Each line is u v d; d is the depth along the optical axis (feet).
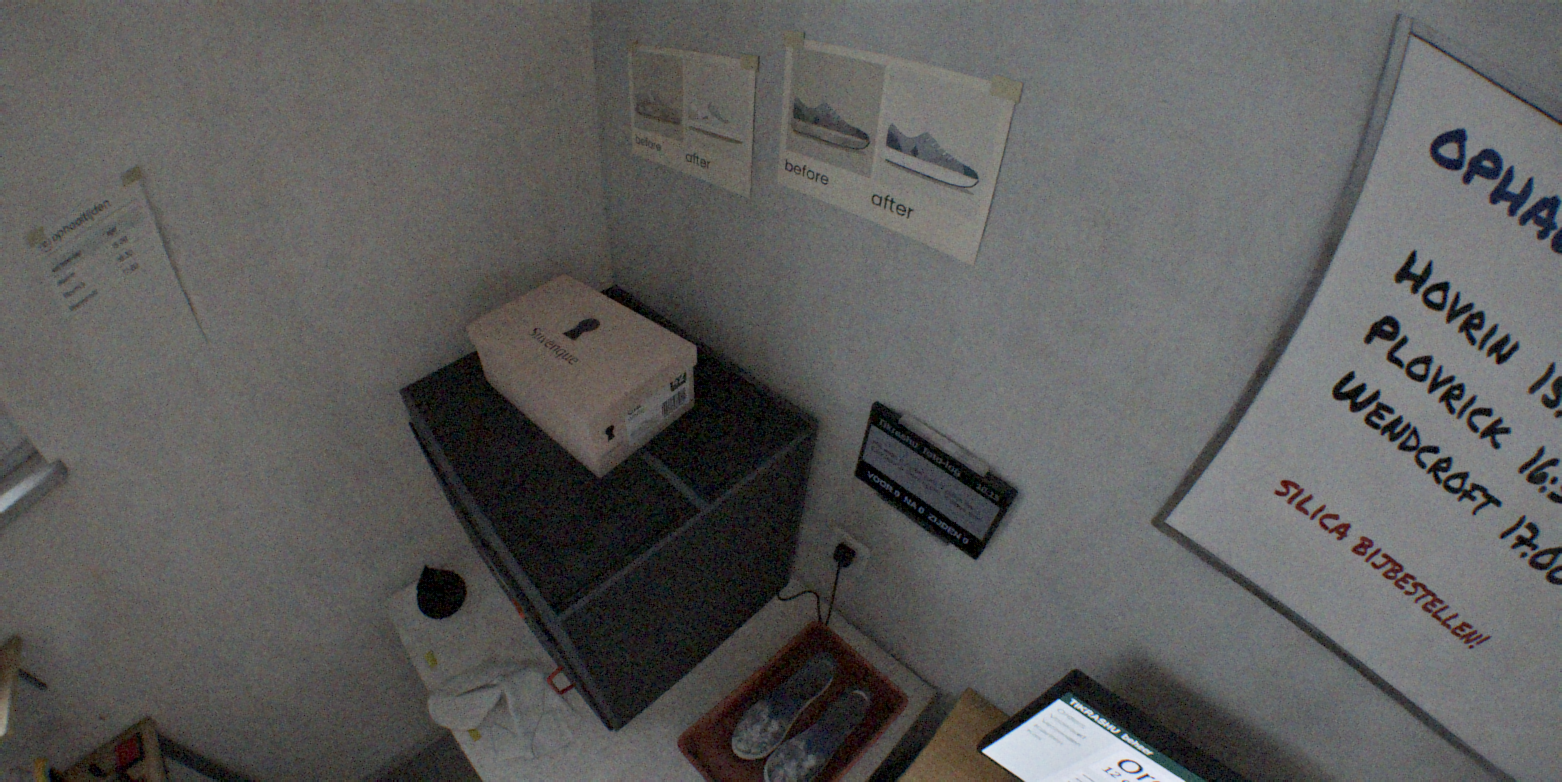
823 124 2.086
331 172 2.180
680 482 2.531
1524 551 0.504
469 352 3.353
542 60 2.727
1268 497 1.321
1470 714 0.630
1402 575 0.920
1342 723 1.187
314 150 2.057
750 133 2.383
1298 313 1.073
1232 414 1.343
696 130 2.621
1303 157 0.932
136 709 1.936
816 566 3.742
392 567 3.588
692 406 2.911
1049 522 2.149
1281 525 1.302
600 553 2.223
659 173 3.015
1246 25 0.888
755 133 2.377
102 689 1.679
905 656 3.452
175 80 1.326
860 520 3.133
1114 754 1.720
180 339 1.844
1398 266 0.775
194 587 2.282
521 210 3.149
